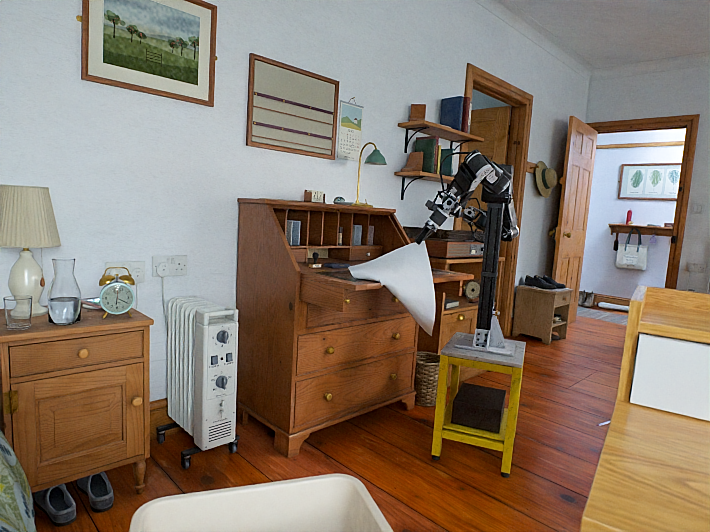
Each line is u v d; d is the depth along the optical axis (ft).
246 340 6.776
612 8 10.761
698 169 13.347
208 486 5.363
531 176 13.305
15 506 1.665
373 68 8.414
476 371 9.831
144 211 5.929
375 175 8.811
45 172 5.113
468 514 5.153
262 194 7.129
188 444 6.277
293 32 7.131
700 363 2.032
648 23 11.384
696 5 10.261
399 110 9.044
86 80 5.267
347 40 7.903
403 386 7.718
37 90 4.957
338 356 6.553
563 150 14.629
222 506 2.643
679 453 1.729
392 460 6.217
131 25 5.505
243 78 6.650
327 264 6.630
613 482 1.506
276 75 6.972
